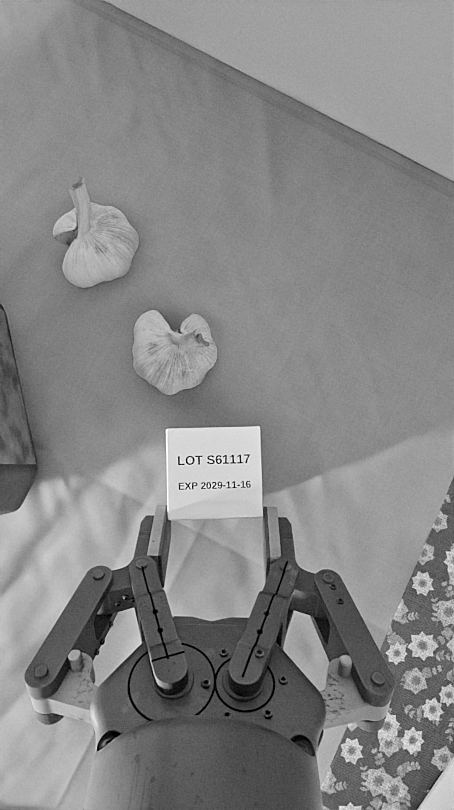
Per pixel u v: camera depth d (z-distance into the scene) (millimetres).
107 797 155
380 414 393
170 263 397
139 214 400
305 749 181
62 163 401
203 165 406
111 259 361
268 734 164
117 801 151
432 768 368
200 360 358
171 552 376
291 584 238
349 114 403
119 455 381
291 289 400
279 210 405
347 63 361
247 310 396
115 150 404
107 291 393
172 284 396
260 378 392
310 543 381
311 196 408
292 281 400
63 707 203
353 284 402
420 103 362
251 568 377
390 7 311
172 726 162
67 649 211
